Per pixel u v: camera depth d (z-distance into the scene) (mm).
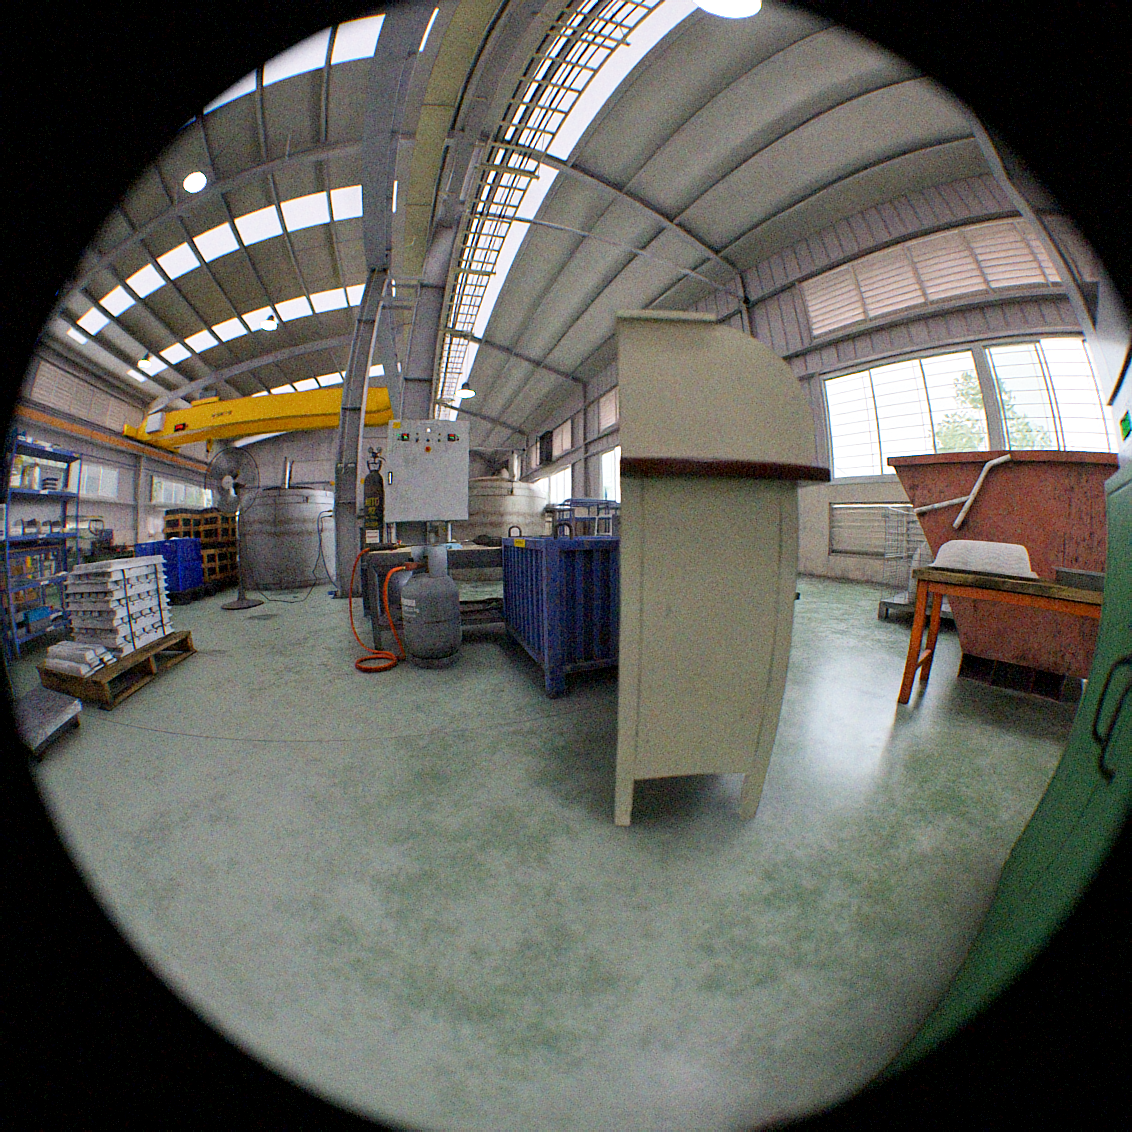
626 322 599
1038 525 701
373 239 2482
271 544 3585
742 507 612
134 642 801
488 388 14871
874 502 4093
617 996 269
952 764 599
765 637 630
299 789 642
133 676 764
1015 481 796
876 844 465
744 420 599
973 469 1005
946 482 1157
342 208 3841
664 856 587
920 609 994
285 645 1726
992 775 461
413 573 1717
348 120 1614
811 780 757
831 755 846
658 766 673
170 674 958
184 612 2081
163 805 314
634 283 6968
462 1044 151
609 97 2193
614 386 10704
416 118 2256
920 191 1627
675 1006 239
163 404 5606
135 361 3245
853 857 457
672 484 620
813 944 290
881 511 4054
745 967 288
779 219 3880
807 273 4184
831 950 262
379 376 13215
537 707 1304
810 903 384
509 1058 140
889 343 3421
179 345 4405
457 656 1755
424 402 3627
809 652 1765
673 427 613
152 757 432
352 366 3192
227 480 2285
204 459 10286
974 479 1008
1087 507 419
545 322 9361
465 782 830
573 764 946
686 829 663
